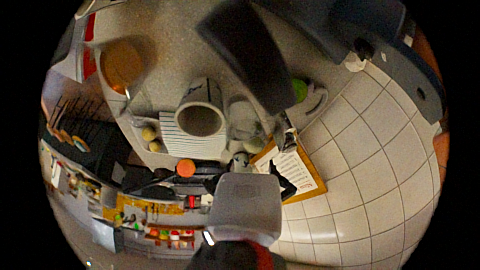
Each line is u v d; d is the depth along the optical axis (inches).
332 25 3.42
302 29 4.15
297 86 7.16
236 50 2.31
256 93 3.48
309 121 14.12
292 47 6.21
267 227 3.59
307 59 7.00
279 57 2.58
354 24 1.98
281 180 7.11
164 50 4.88
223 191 5.61
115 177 35.93
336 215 8.45
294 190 6.17
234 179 6.49
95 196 43.85
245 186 5.92
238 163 15.62
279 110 4.45
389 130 4.87
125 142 52.03
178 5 2.99
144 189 75.81
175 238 70.40
